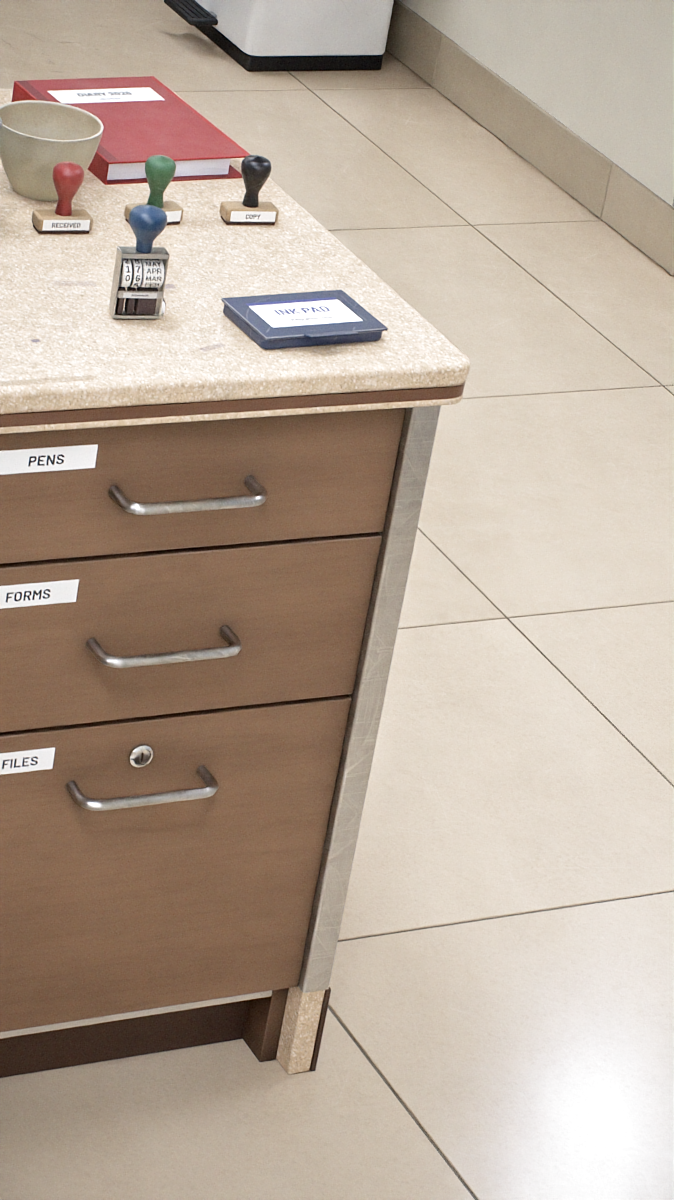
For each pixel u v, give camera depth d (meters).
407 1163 3.152
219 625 2.941
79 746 2.936
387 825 3.687
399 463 2.937
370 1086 3.251
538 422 4.717
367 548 2.974
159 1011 3.162
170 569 2.886
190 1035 3.251
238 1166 3.106
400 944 3.481
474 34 5.798
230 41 5.891
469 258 5.231
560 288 5.181
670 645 4.178
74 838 2.985
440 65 5.895
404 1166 3.147
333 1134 3.173
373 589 3.000
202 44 5.936
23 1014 3.060
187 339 2.837
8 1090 3.152
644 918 3.603
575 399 4.810
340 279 3.011
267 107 5.698
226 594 2.927
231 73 5.824
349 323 2.888
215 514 2.879
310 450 2.891
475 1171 3.158
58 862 2.990
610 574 4.327
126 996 3.107
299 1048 3.232
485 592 4.224
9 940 3.009
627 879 3.668
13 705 2.881
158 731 2.968
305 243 3.075
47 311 2.842
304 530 2.932
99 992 3.089
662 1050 3.387
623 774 3.872
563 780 3.837
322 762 3.075
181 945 3.107
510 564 4.306
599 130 5.470
